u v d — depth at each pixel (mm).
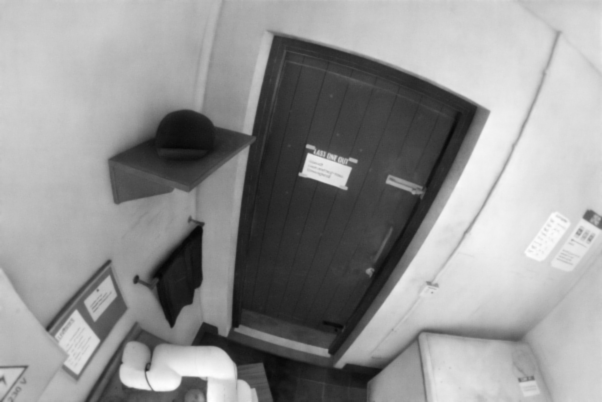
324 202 1230
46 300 340
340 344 1790
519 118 755
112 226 574
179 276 950
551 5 429
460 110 890
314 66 921
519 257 1075
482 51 666
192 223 1158
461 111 891
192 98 804
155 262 872
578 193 843
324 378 1690
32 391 193
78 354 429
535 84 673
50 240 349
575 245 984
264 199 1261
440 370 1065
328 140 1074
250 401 646
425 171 1086
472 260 1117
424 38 687
